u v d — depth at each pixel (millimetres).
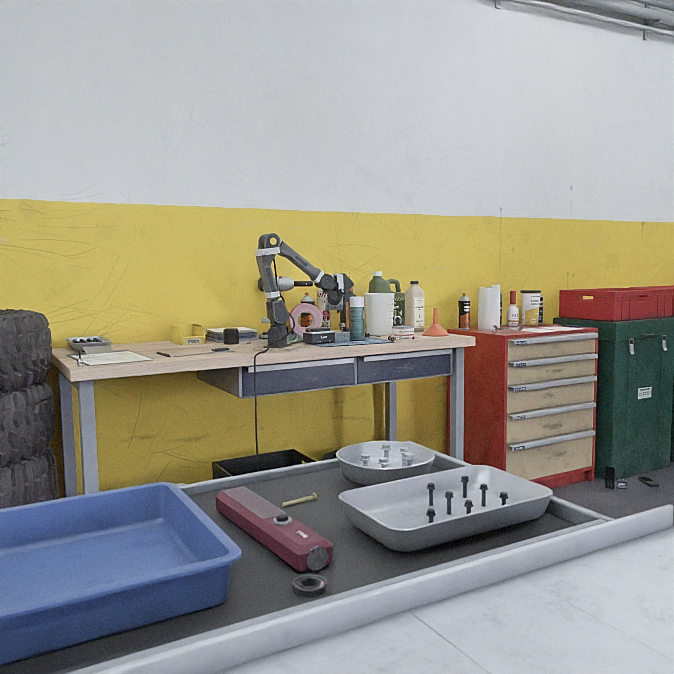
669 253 4608
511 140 3818
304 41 3138
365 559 721
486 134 3725
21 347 2117
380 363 2777
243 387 2483
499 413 3326
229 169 3012
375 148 3379
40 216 2649
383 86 3370
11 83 2561
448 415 3684
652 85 4366
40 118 2619
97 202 2748
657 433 3833
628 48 4224
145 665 432
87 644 566
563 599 550
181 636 576
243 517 787
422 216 3559
